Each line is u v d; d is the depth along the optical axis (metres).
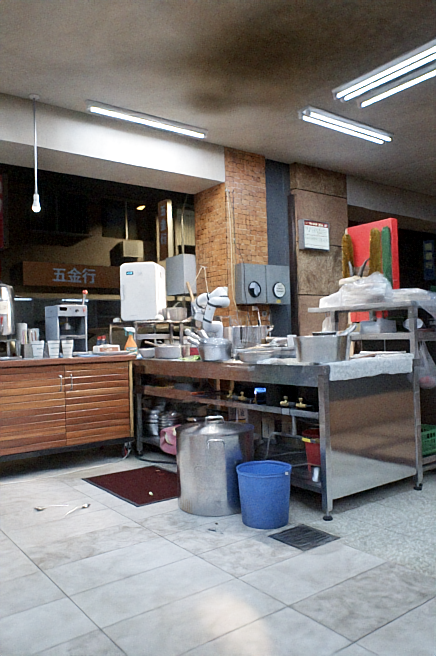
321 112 4.823
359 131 5.276
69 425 4.109
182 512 3.040
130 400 4.418
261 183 5.971
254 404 3.313
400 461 3.241
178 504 3.117
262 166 5.989
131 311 5.066
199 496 2.969
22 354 4.236
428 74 4.087
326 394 2.860
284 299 5.925
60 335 4.559
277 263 6.155
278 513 2.743
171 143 5.276
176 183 5.676
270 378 3.179
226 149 5.689
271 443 4.111
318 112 4.810
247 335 4.110
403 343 3.838
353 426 2.994
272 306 6.085
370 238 4.630
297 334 6.208
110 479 3.782
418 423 3.353
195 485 2.981
